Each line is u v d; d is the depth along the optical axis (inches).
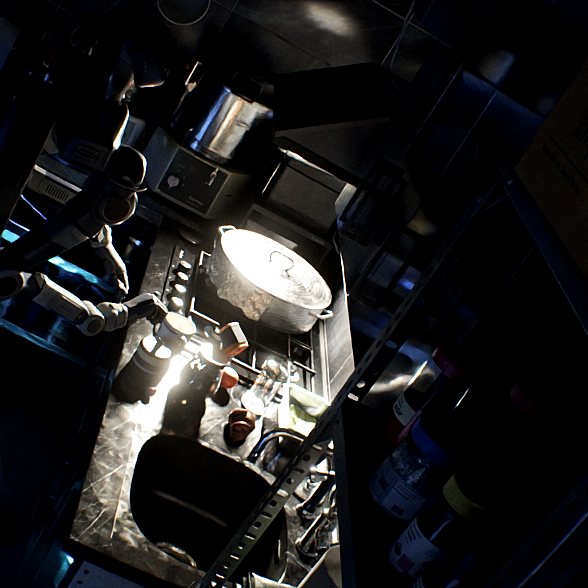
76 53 91.60
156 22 142.02
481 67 73.42
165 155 133.22
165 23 137.21
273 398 105.77
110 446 83.47
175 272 117.51
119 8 140.96
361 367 52.02
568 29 60.11
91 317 89.72
